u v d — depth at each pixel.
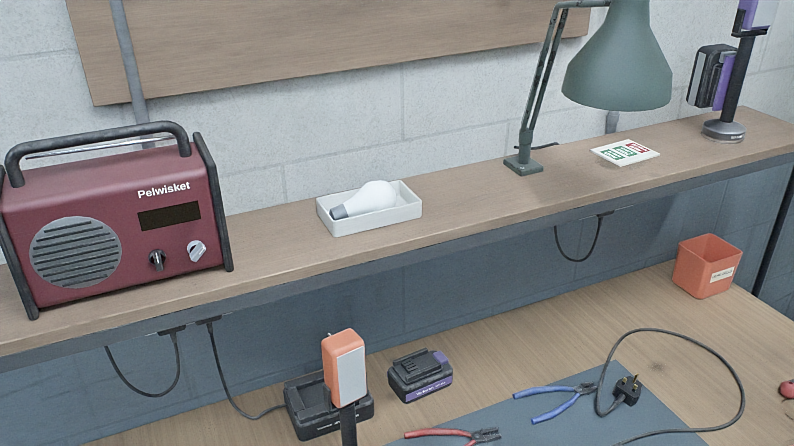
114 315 0.824
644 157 1.200
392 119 1.134
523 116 1.130
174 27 0.899
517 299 1.497
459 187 1.114
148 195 0.805
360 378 0.941
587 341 1.395
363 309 1.314
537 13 1.134
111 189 0.785
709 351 1.363
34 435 1.132
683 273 1.532
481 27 1.101
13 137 0.897
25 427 1.117
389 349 1.381
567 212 1.084
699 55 1.259
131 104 0.941
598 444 1.154
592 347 1.378
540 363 1.338
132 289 0.870
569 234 1.467
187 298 0.857
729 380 1.289
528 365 1.333
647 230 1.578
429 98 1.146
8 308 0.838
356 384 0.941
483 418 1.210
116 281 0.841
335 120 1.089
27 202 0.754
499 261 1.413
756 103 1.525
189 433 1.190
